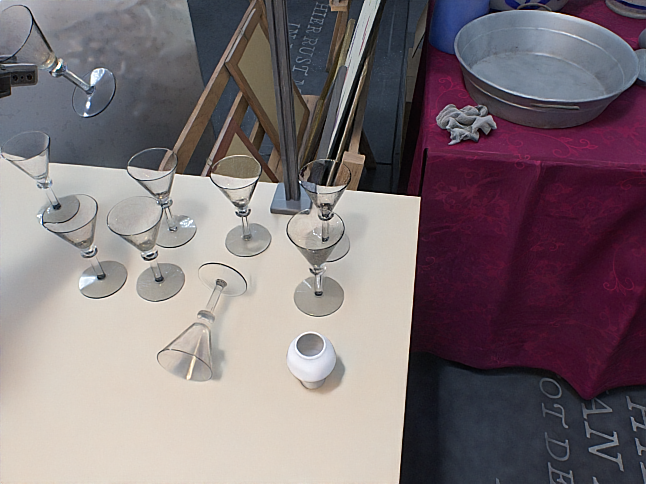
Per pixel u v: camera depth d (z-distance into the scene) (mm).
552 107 940
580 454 1385
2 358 687
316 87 2531
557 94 1114
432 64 1207
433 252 1212
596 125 1048
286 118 738
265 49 1648
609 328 1253
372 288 747
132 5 1330
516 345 1425
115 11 1325
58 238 824
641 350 1335
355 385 652
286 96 711
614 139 1018
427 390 1515
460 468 1371
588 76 1156
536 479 1347
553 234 1129
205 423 625
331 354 612
